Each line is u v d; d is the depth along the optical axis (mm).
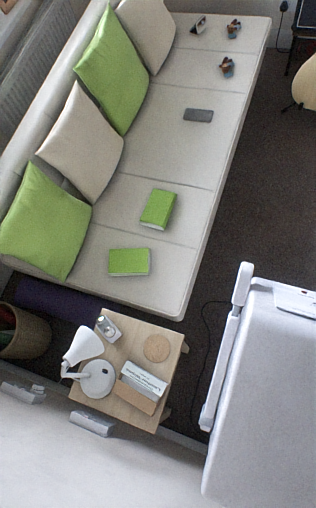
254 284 811
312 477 584
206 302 1683
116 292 1391
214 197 1491
